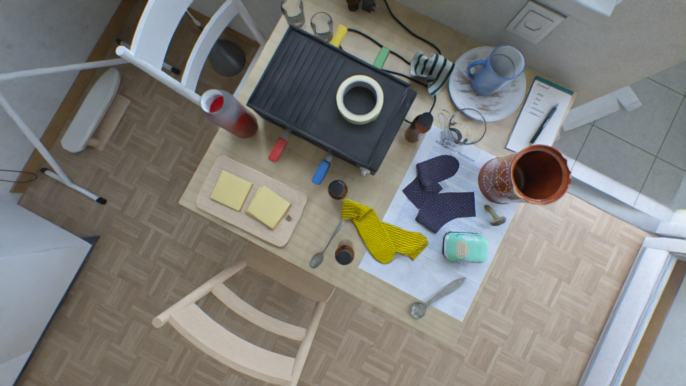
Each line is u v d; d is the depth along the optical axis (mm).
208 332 609
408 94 562
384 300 626
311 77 554
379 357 1346
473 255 563
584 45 553
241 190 621
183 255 1372
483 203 637
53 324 1353
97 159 1398
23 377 1339
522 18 557
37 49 1178
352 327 1354
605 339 1310
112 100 1319
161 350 1347
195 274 1367
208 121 1409
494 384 1340
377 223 625
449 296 626
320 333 1352
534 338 1352
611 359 1247
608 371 1235
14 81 1159
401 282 627
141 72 1423
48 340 1349
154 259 1371
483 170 628
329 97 555
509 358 1347
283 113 550
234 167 630
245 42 1432
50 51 1221
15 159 1292
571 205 1388
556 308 1360
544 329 1355
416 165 632
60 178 1367
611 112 1395
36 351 1346
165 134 1405
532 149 515
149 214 1383
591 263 1372
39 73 1022
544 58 629
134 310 1357
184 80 761
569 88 653
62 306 1358
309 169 642
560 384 1340
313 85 553
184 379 1340
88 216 1382
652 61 517
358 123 544
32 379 1339
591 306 1361
